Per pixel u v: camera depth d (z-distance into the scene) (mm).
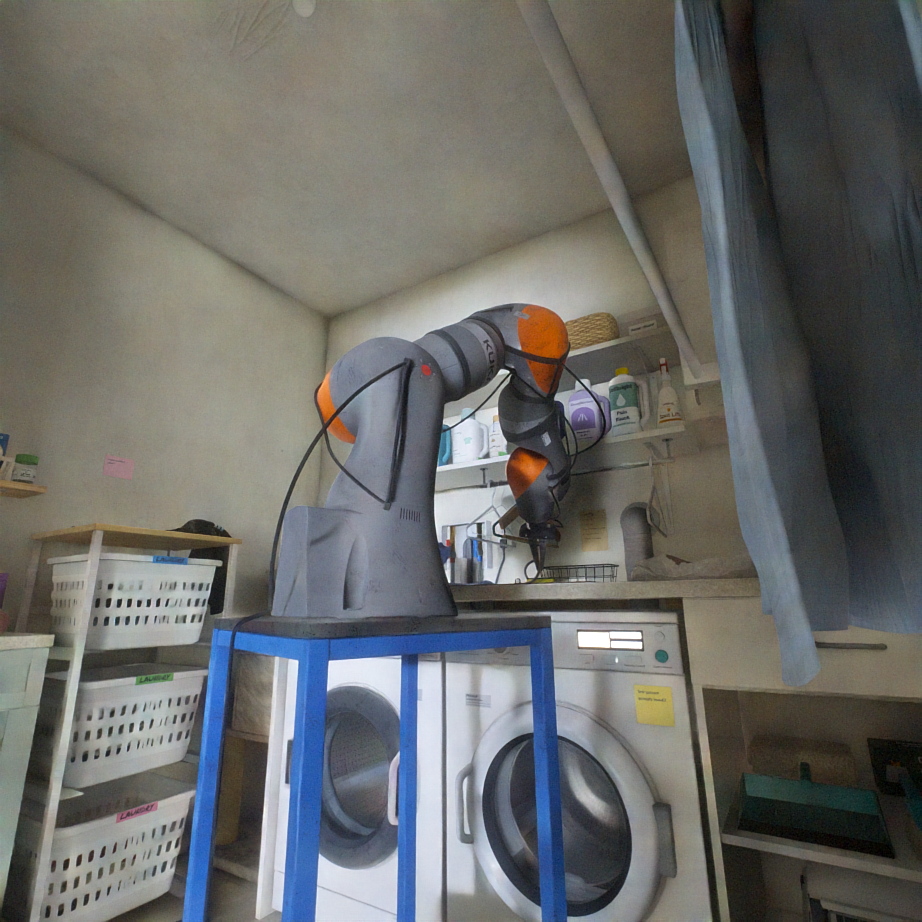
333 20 1475
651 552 1733
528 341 1091
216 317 2375
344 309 2917
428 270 2583
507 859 1183
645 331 1682
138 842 1453
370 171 1990
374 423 765
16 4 1428
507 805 1293
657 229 2050
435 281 2623
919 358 125
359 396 788
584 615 1231
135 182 2031
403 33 1510
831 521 181
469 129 1818
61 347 1827
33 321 1767
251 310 2548
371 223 2261
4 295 1708
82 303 1905
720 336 310
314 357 2864
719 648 1053
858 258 143
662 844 1028
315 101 1711
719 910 1044
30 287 1774
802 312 189
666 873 1014
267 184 2047
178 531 1716
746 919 1115
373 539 724
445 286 2580
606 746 1106
